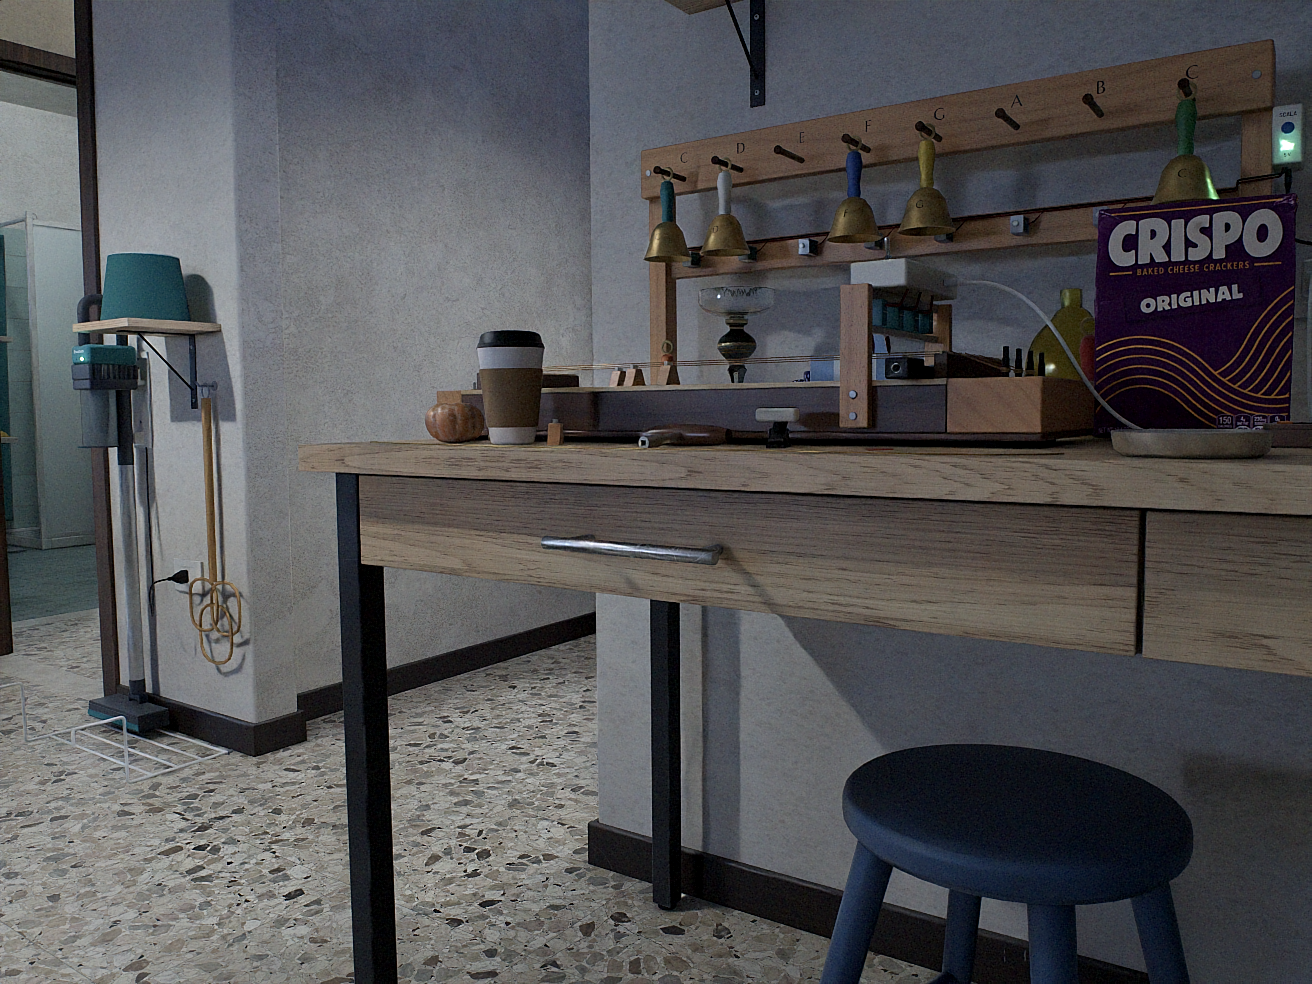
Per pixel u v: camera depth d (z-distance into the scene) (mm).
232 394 2285
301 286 2537
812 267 1456
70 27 3803
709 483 767
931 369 847
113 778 2174
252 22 2249
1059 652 1295
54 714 2641
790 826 1537
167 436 2451
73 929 1530
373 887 1083
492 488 938
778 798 1546
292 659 2401
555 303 3356
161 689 2546
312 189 2553
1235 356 871
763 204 1494
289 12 2475
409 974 1410
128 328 2175
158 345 2449
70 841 1850
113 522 2627
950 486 662
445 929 1534
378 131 2719
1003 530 675
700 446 886
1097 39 1221
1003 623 679
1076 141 1243
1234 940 1199
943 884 777
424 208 2866
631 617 1683
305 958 1452
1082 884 741
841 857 1491
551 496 898
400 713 2644
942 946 1398
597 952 1466
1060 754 988
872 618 732
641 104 1605
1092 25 1223
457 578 3026
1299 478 550
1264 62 1020
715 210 1541
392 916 1106
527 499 914
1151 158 1196
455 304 2980
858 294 837
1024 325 1294
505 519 931
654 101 1591
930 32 1336
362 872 1084
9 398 6423
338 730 2505
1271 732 1164
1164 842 784
